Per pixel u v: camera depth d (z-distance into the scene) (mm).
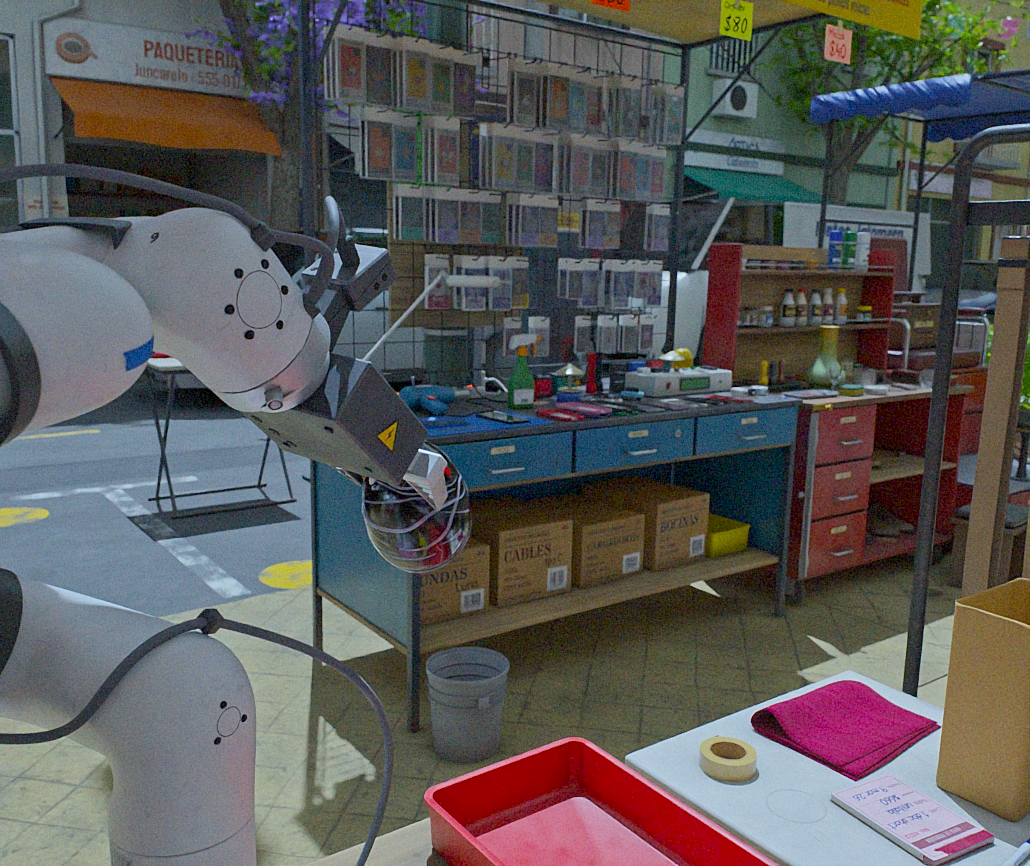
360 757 2333
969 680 944
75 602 567
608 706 2626
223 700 508
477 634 2554
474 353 3260
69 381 413
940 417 1269
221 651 524
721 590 3588
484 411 2736
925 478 1292
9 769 2240
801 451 3310
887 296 4070
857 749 1042
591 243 3199
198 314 479
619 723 2532
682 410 2875
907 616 3379
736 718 1119
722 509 3500
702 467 3560
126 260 488
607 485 3305
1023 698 900
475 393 3010
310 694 2661
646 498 3133
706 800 947
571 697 2673
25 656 539
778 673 2873
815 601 3503
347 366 567
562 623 3215
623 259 3395
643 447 2772
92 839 1982
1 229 495
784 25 3106
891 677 2870
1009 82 3986
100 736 508
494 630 2587
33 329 397
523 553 2760
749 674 2859
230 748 516
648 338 3498
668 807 830
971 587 1301
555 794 916
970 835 885
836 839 889
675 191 3532
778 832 897
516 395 2814
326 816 2087
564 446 2588
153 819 502
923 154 4823
